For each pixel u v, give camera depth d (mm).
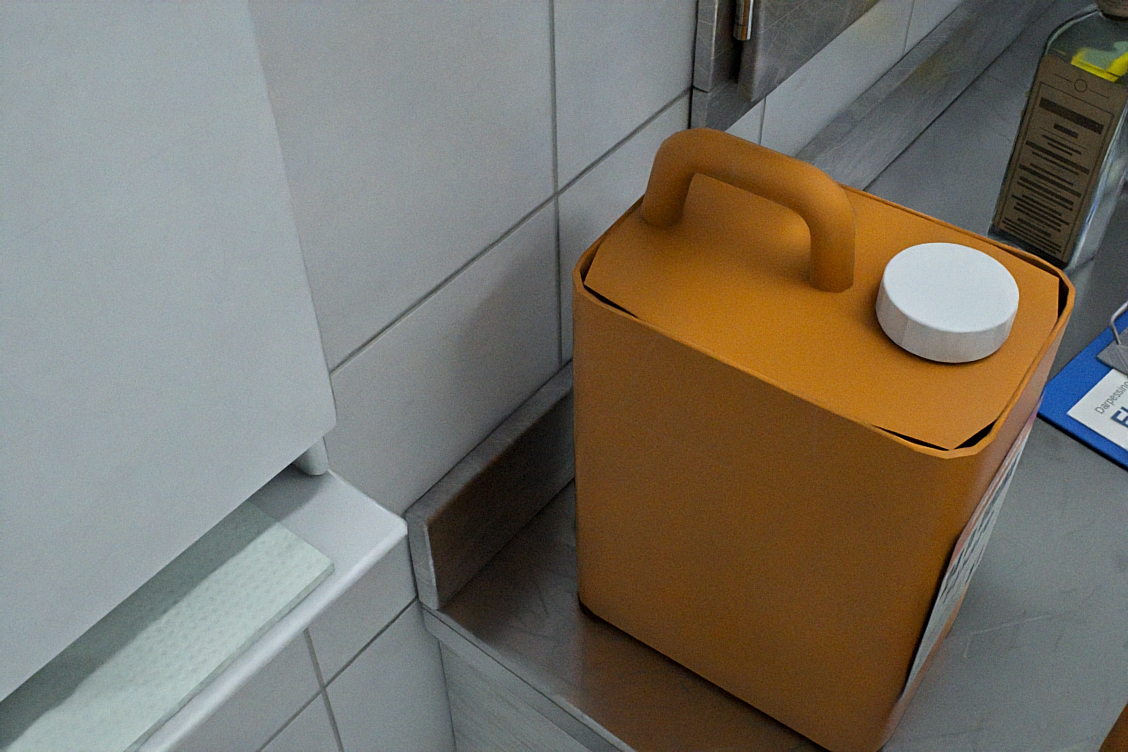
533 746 737
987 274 488
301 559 338
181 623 324
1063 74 783
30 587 272
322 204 485
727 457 526
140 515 290
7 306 234
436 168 532
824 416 475
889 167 956
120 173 241
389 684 716
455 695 772
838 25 735
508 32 530
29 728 303
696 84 675
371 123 486
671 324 506
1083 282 863
